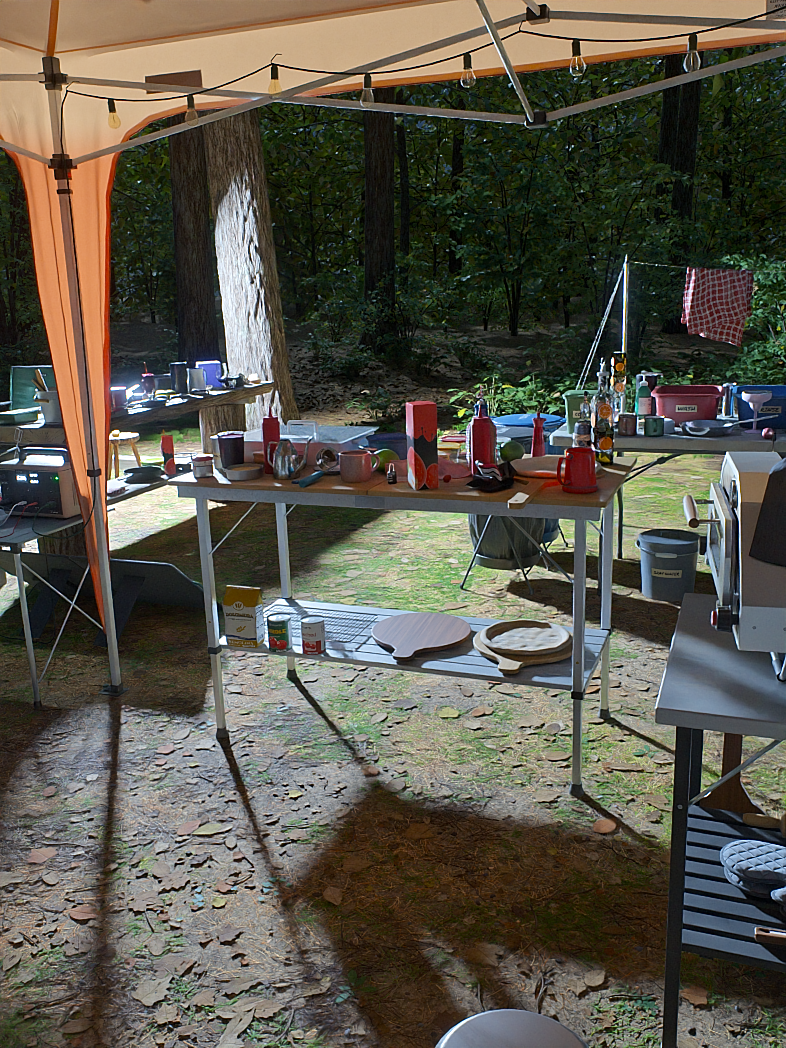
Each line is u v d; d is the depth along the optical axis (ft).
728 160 111.520
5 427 15.390
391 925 6.937
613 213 45.635
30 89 9.191
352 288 56.084
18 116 9.068
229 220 25.248
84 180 9.625
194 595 13.501
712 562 5.820
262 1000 6.248
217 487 8.994
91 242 9.791
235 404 20.609
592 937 6.739
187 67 8.894
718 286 16.174
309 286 121.611
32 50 9.060
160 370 44.176
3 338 46.465
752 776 8.805
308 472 9.330
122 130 9.303
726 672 5.429
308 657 9.432
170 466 18.629
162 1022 6.085
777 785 8.636
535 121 7.707
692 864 6.278
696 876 6.186
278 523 10.929
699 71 7.231
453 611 13.502
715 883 6.074
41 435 15.135
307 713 10.440
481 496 8.048
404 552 16.530
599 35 7.555
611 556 9.598
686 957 6.505
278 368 26.311
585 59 7.632
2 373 44.739
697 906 5.860
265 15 8.232
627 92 7.450
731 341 16.379
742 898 5.921
